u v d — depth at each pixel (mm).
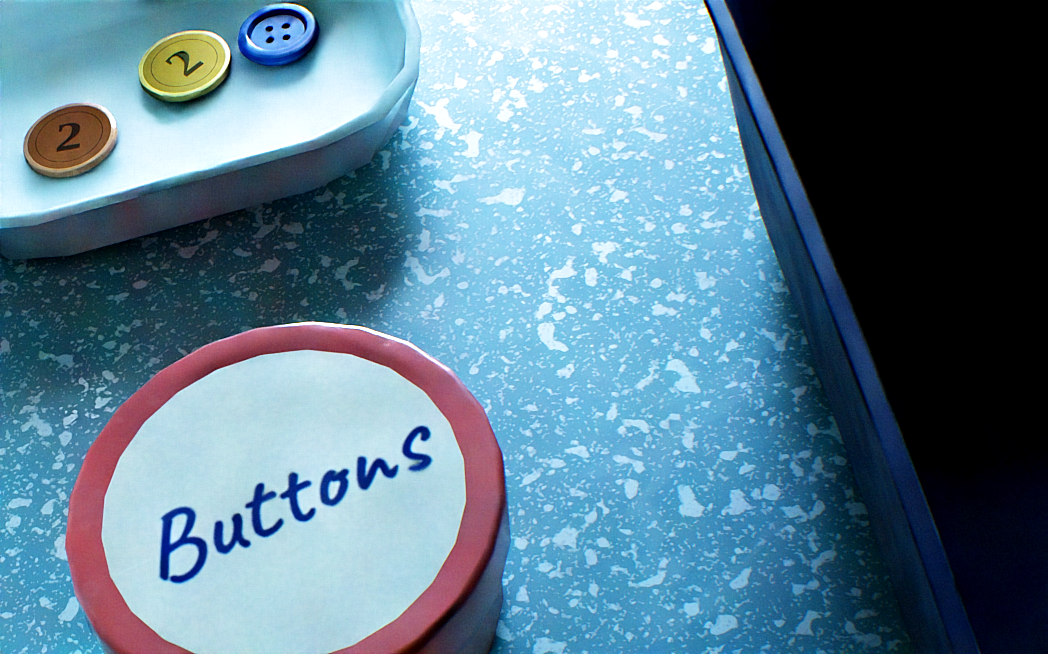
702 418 393
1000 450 364
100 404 437
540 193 443
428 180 455
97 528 371
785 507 374
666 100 452
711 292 412
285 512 362
